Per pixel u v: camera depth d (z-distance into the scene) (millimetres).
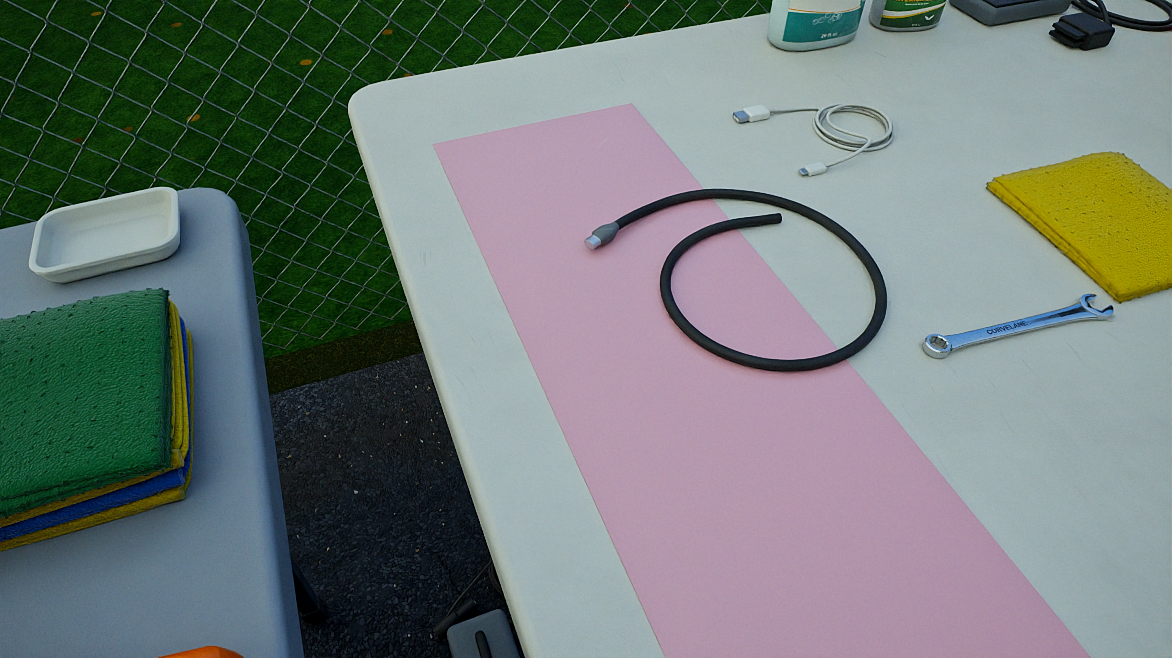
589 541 398
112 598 372
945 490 419
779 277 542
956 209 601
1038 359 489
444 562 1167
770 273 543
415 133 670
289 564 417
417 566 1161
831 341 499
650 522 404
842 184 622
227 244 562
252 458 432
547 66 758
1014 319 515
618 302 521
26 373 414
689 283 535
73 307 452
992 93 732
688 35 810
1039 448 440
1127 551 394
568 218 585
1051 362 488
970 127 688
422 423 1351
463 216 588
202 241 565
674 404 460
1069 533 402
